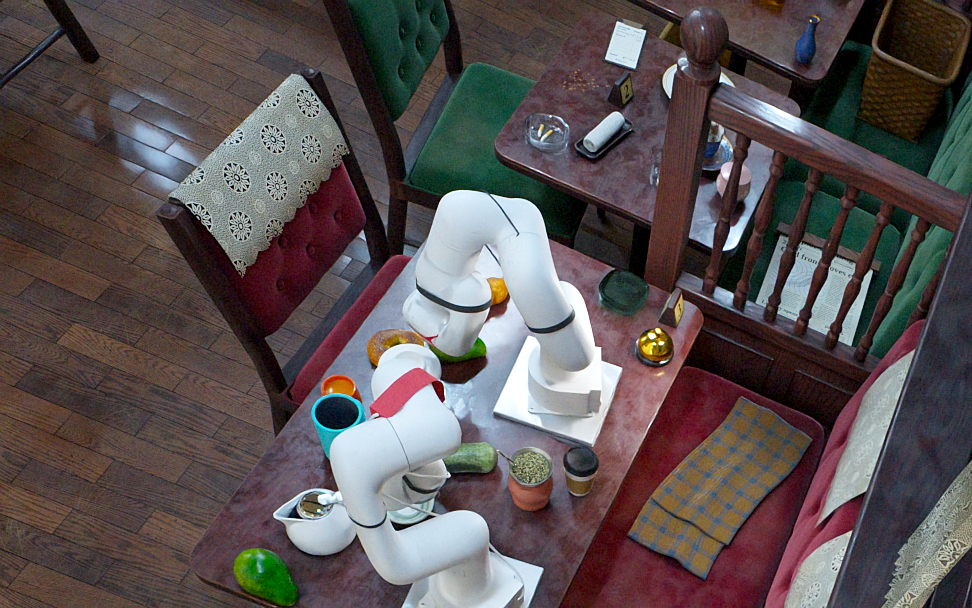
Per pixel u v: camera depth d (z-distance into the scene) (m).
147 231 2.533
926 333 1.458
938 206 1.753
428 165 2.365
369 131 2.860
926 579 1.055
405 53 2.245
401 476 1.430
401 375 1.298
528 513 1.787
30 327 2.344
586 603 1.978
